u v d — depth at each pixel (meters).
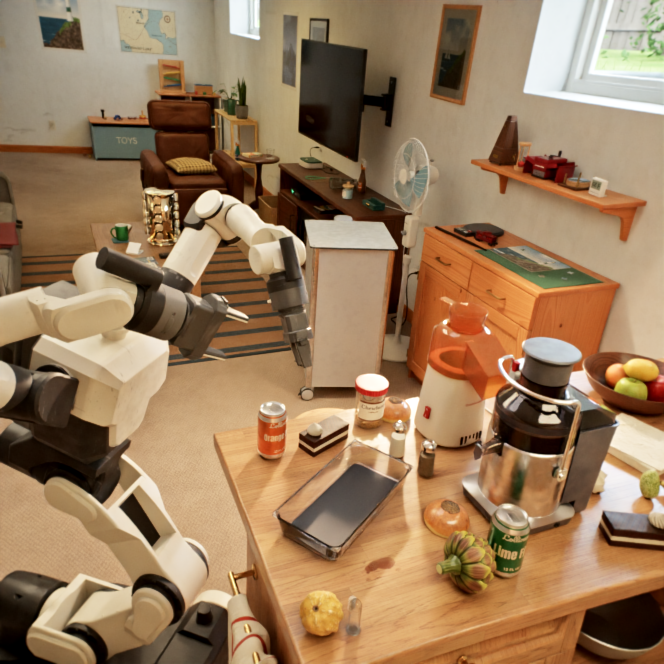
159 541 1.612
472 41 3.441
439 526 1.242
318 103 4.594
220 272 5.032
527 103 3.125
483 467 1.290
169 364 3.668
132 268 0.950
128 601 1.685
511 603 1.123
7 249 3.983
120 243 4.115
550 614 1.138
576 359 1.144
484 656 1.190
